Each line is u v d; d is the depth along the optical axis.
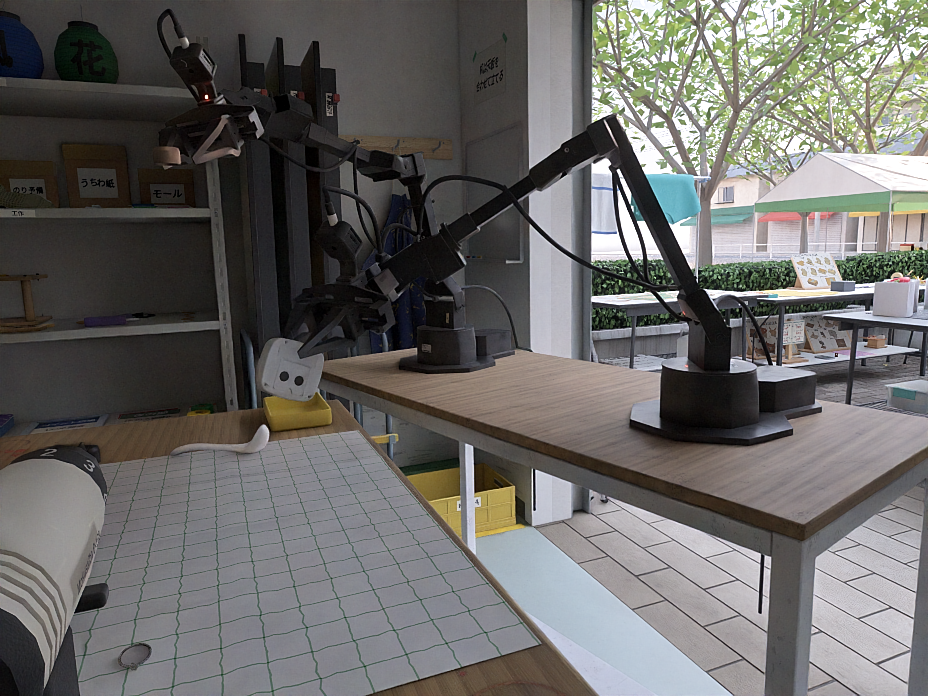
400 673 0.388
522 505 2.550
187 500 0.667
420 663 0.397
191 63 0.865
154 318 2.271
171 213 2.048
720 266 5.149
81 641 0.427
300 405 1.046
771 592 0.586
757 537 0.593
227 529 0.593
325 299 0.840
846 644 1.719
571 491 2.537
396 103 2.720
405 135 2.752
